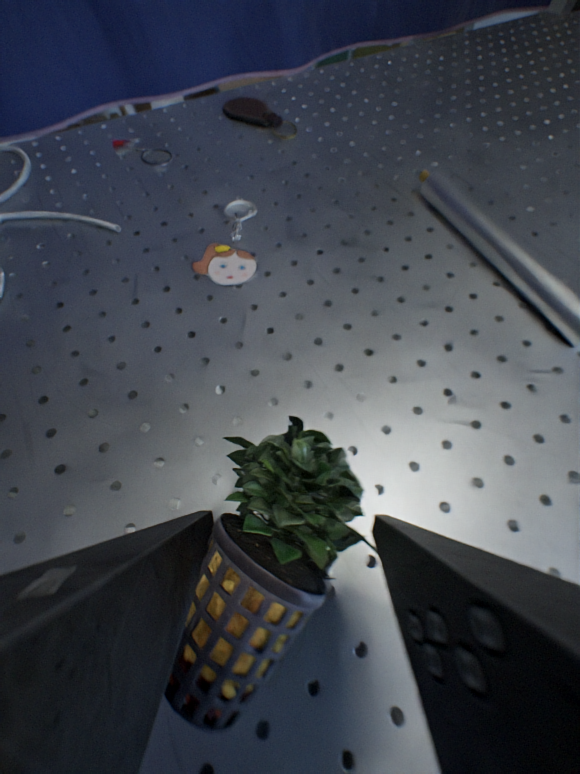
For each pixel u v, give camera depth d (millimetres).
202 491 156
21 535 151
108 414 176
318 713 119
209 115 338
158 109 345
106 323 206
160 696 74
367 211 261
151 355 194
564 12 490
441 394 182
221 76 370
